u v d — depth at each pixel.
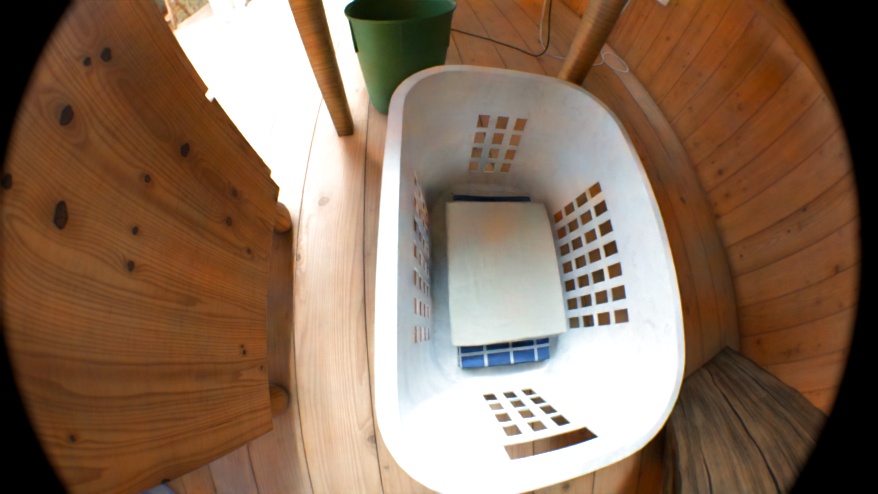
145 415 0.095
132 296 0.117
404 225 0.256
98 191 0.079
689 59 0.450
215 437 0.173
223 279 0.257
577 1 0.928
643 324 0.250
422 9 0.453
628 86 0.736
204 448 0.149
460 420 0.274
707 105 0.458
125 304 0.107
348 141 0.568
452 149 0.441
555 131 0.388
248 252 0.318
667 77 0.602
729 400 0.186
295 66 0.693
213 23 1.082
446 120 0.382
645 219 0.258
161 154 0.150
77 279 0.058
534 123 0.386
